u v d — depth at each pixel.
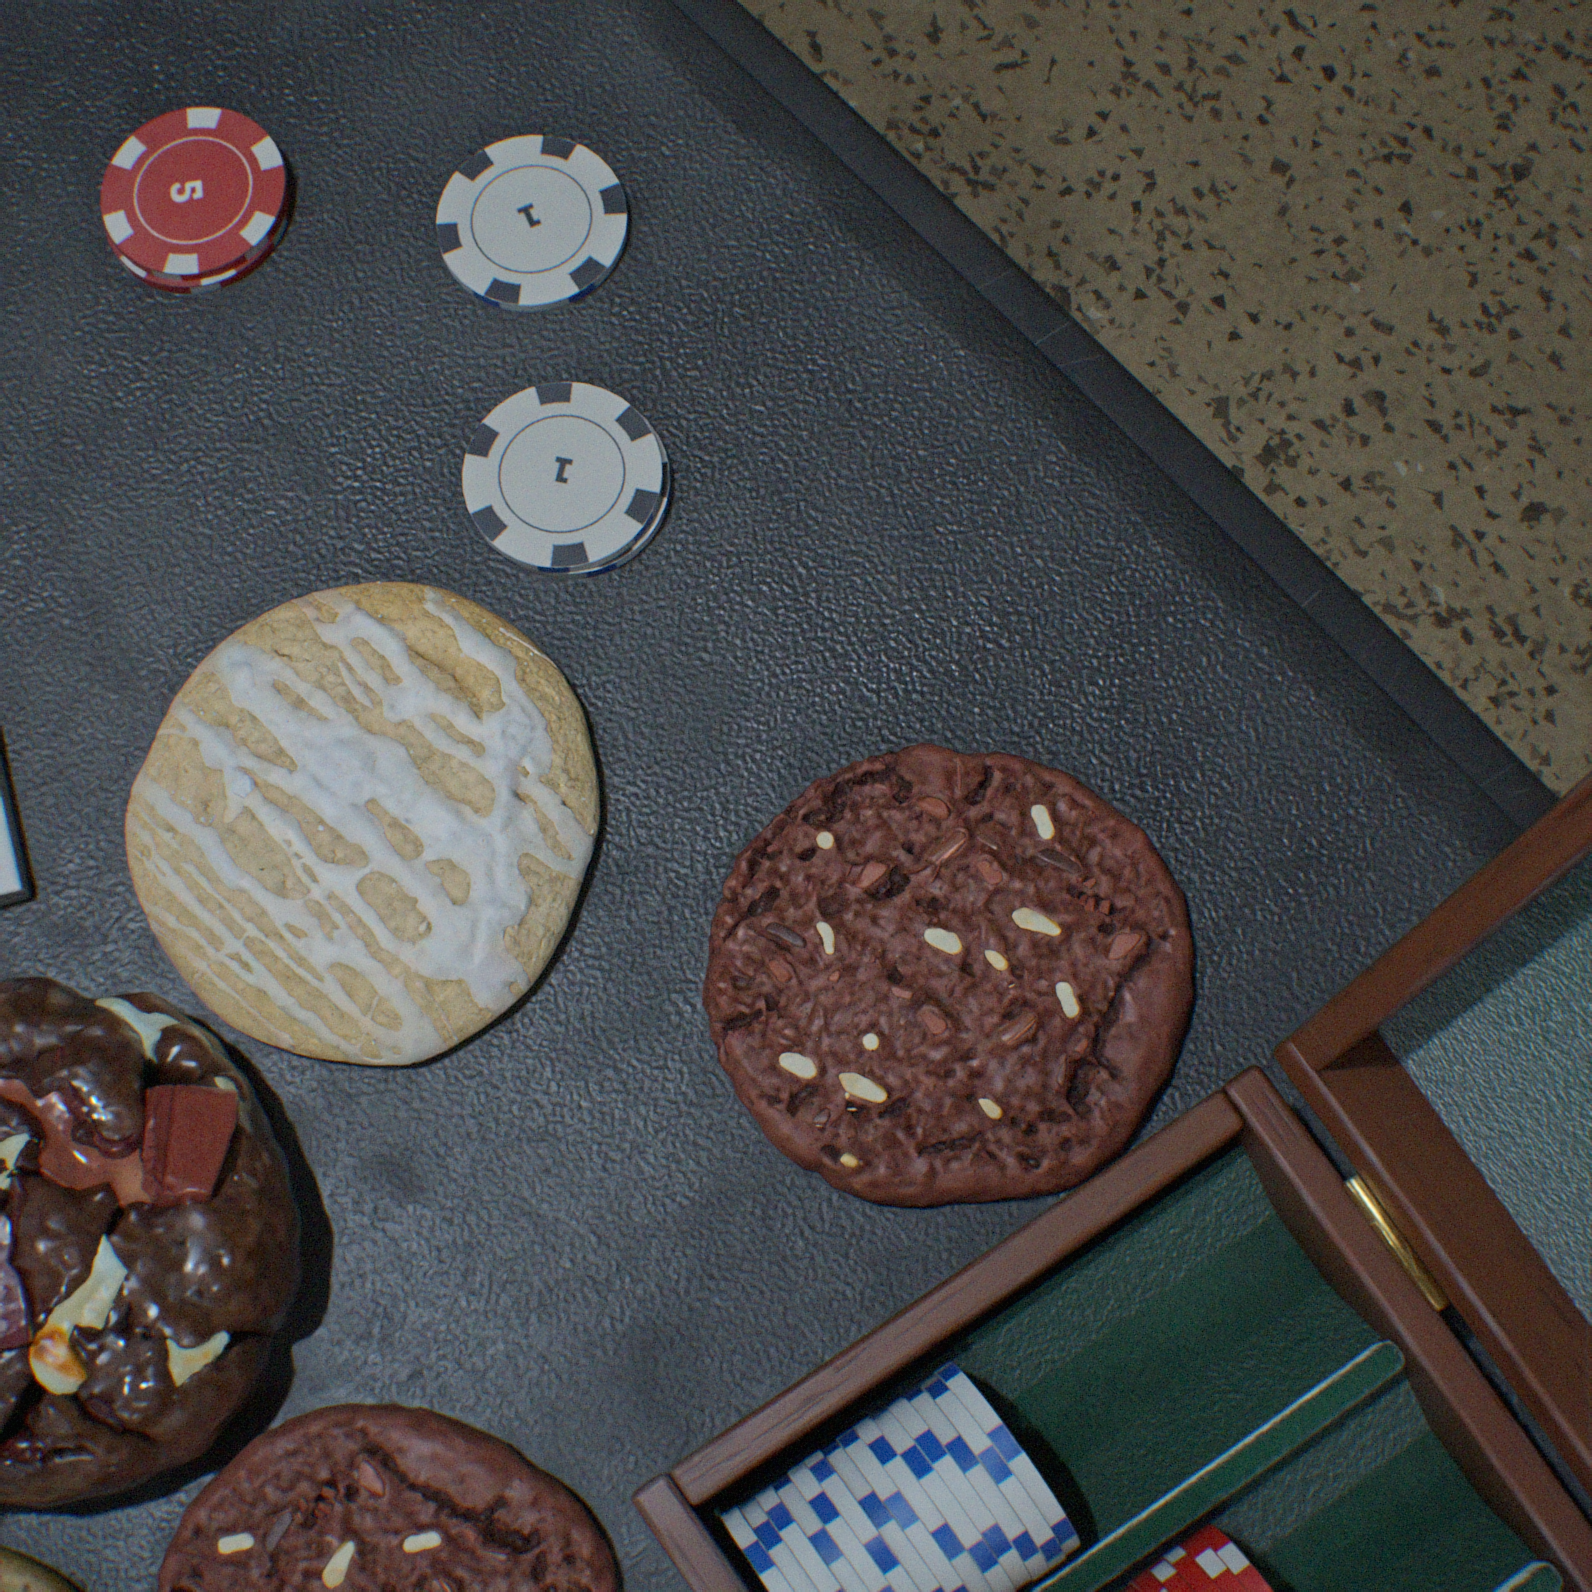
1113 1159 0.512
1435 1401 0.473
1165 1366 0.493
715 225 0.564
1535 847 0.388
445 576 0.544
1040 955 0.512
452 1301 0.506
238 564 0.545
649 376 0.555
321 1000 0.508
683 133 0.569
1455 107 1.361
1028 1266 0.472
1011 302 0.562
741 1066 0.510
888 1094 0.506
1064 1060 0.507
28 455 0.552
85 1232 0.472
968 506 0.547
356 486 0.549
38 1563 0.488
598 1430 0.500
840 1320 0.505
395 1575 0.482
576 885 0.521
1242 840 0.528
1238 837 0.529
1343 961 0.522
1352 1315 0.489
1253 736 0.534
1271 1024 0.519
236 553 0.545
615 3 0.578
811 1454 0.479
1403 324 1.328
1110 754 0.533
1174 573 0.543
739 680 0.538
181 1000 0.522
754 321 0.558
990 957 0.510
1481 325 1.328
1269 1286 0.497
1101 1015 0.510
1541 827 0.385
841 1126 0.505
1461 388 1.319
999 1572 0.453
